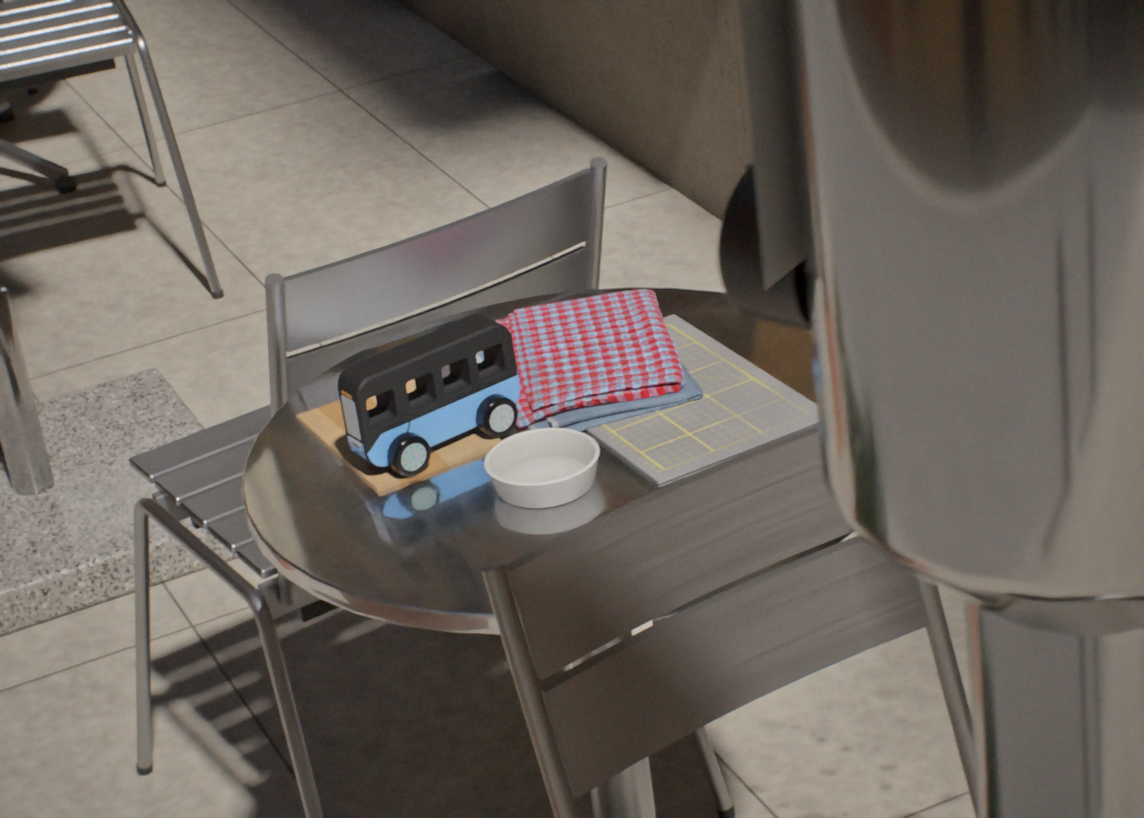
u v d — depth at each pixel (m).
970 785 2.162
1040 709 0.617
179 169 4.401
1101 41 0.500
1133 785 0.622
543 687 1.957
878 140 0.532
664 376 2.347
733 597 2.042
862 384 0.569
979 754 0.646
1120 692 0.610
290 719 2.720
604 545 1.977
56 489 3.759
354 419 2.250
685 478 2.022
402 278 2.512
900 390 0.558
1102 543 0.554
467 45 5.414
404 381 2.254
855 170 0.542
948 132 0.519
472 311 2.567
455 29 5.452
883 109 0.528
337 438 2.353
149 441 3.859
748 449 2.256
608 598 1.981
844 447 0.586
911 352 0.551
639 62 4.618
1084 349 0.532
